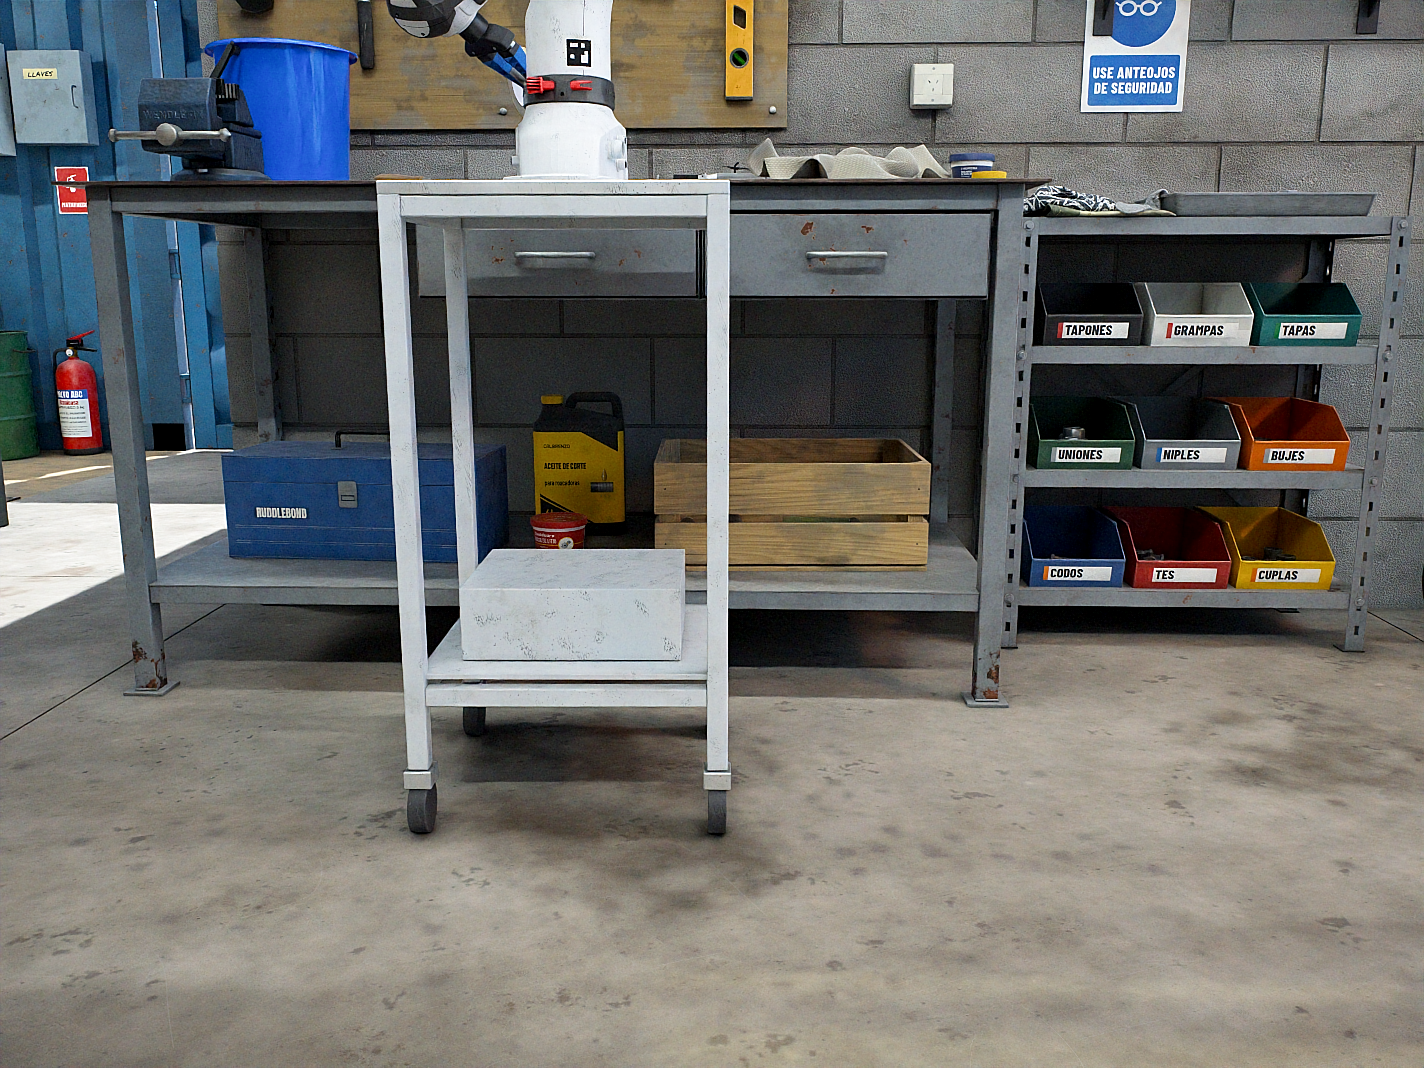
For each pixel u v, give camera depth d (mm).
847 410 2660
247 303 2664
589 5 1515
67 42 4920
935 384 2586
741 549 2195
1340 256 2554
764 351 2641
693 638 1721
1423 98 2484
